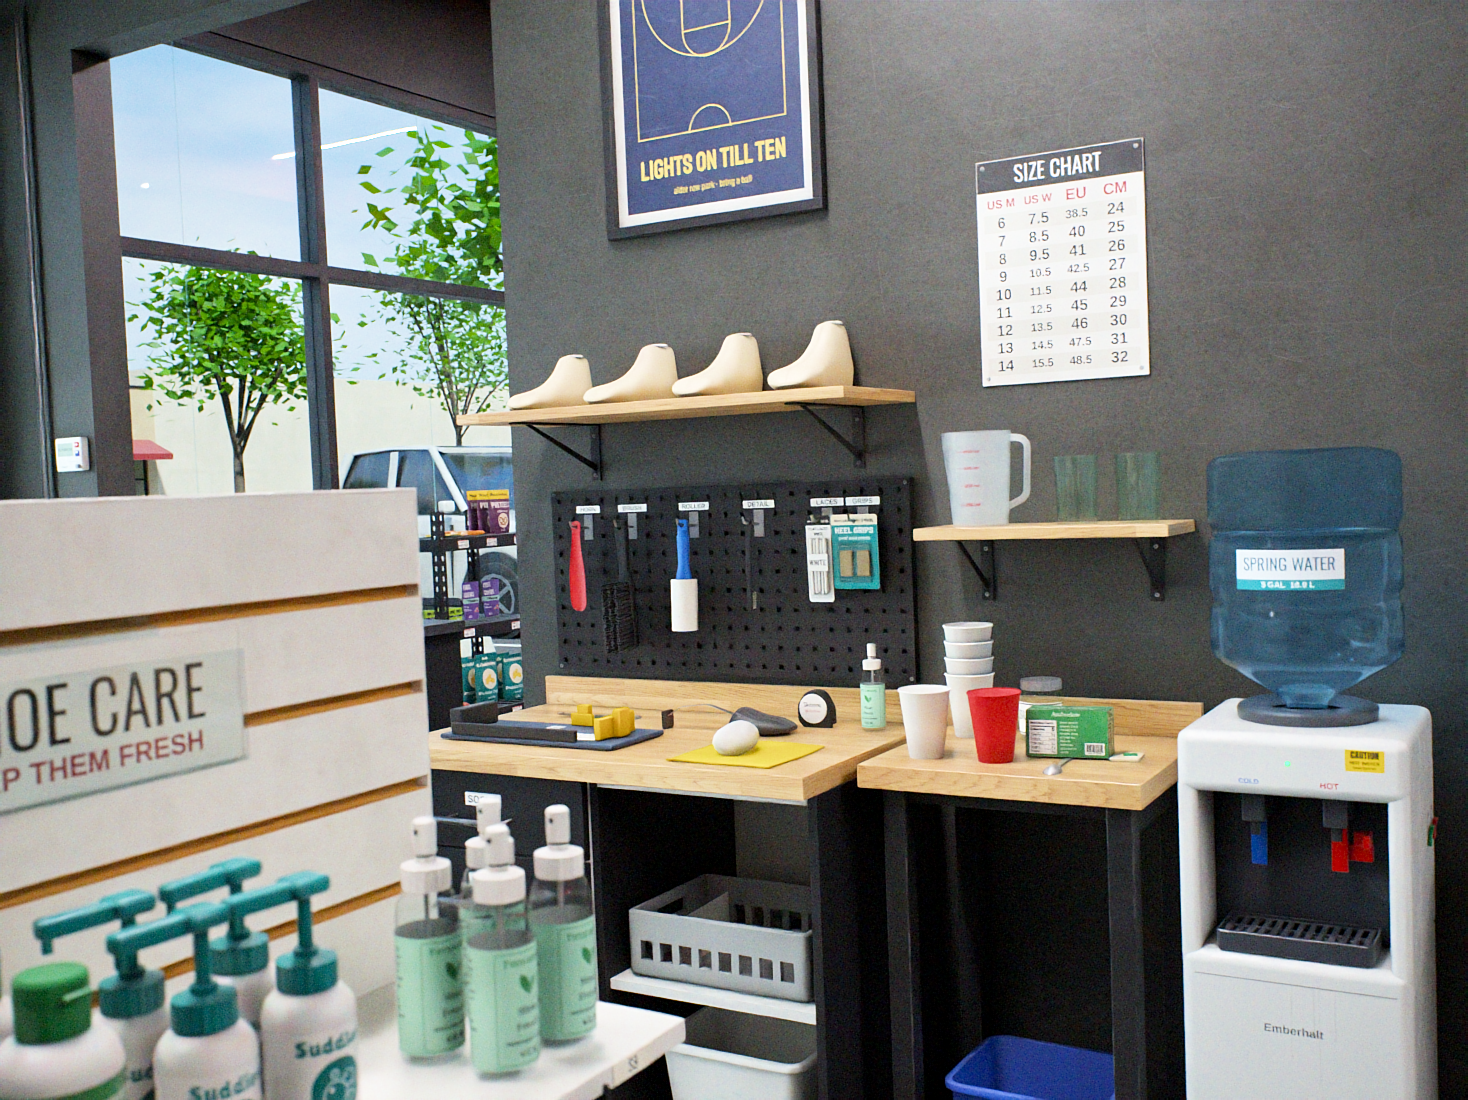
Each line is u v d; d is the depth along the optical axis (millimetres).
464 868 2658
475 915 991
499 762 2567
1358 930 2071
